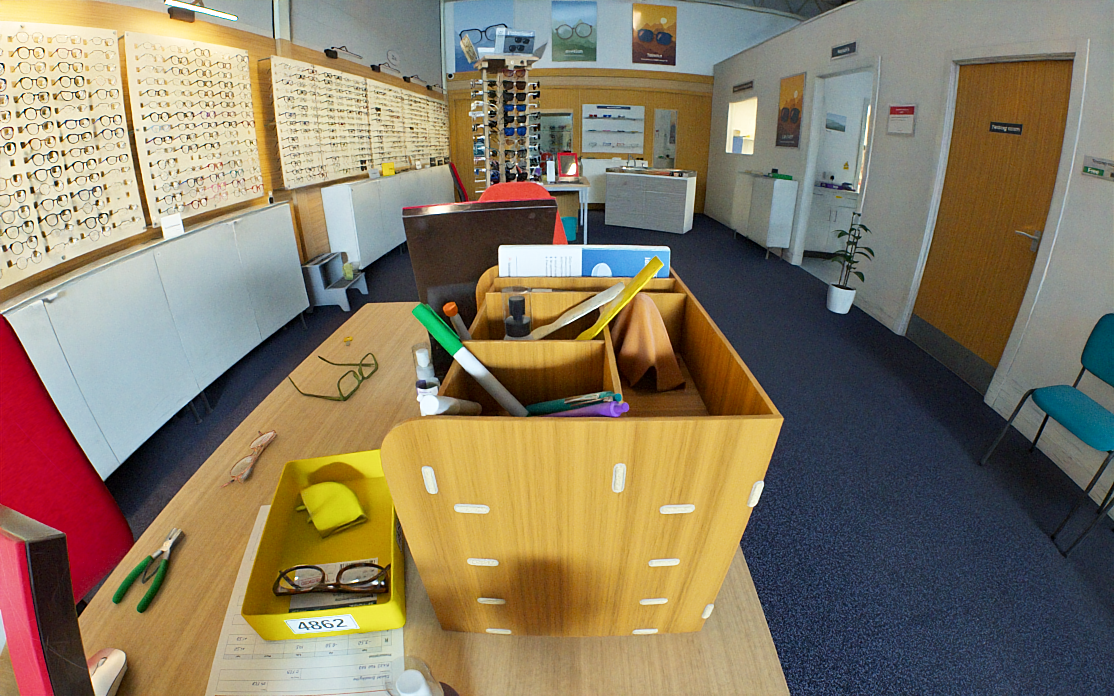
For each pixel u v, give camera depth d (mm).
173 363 1592
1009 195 1684
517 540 294
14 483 383
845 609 1015
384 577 399
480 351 349
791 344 2617
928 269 2478
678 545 297
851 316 3101
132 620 303
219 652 303
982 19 1480
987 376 1965
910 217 2558
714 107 6627
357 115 3477
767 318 3010
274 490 519
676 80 6516
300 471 514
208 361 1838
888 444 1677
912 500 1361
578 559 304
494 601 333
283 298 2511
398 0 4270
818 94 3587
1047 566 944
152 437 1662
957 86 1887
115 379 1250
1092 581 818
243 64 1954
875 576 1097
